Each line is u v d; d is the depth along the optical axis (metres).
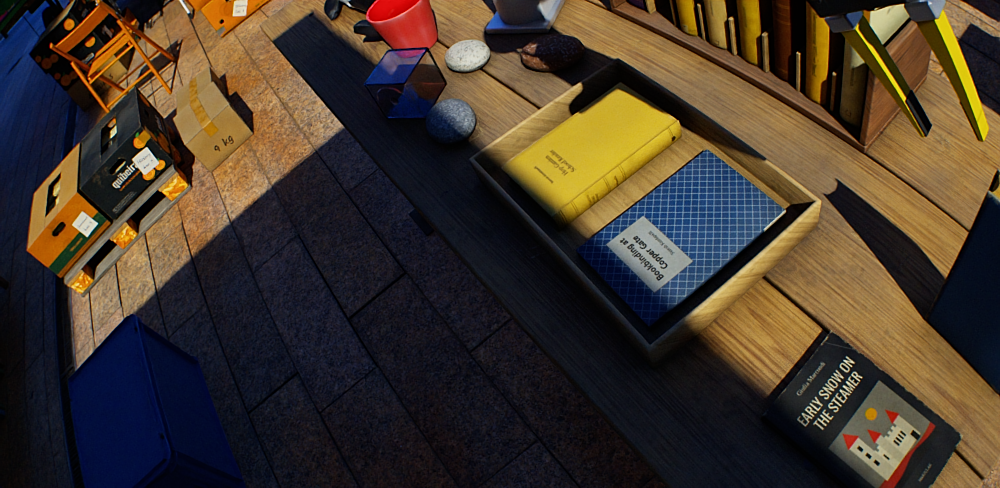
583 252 0.646
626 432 0.544
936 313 0.464
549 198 0.674
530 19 0.912
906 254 0.532
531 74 0.862
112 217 2.272
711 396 0.535
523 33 0.926
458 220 0.752
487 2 1.015
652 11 0.839
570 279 0.655
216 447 1.549
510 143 0.754
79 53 3.425
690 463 0.507
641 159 0.676
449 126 0.806
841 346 0.502
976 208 0.522
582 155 0.693
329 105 0.994
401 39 0.945
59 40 3.220
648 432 0.537
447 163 0.814
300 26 1.225
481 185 0.771
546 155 0.711
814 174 0.622
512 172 0.714
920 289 0.507
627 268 0.619
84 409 1.461
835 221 0.583
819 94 0.642
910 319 0.496
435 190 0.793
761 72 0.712
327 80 1.044
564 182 0.680
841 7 0.271
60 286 2.494
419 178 0.816
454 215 0.758
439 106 0.835
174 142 2.711
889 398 0.457
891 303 0.513
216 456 1.509
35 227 2.129
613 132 0.698
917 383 0.462
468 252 0.719
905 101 0.306
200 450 1.448
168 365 1.625
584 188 0.668
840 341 0.504
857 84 0.567
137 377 1.446
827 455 0.454
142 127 2.153
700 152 0.682
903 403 0.449
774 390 0.516
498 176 0.762
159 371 1.542
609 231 0.650
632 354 0.585
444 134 0.808
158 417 1.339
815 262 0.568
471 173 0.789
